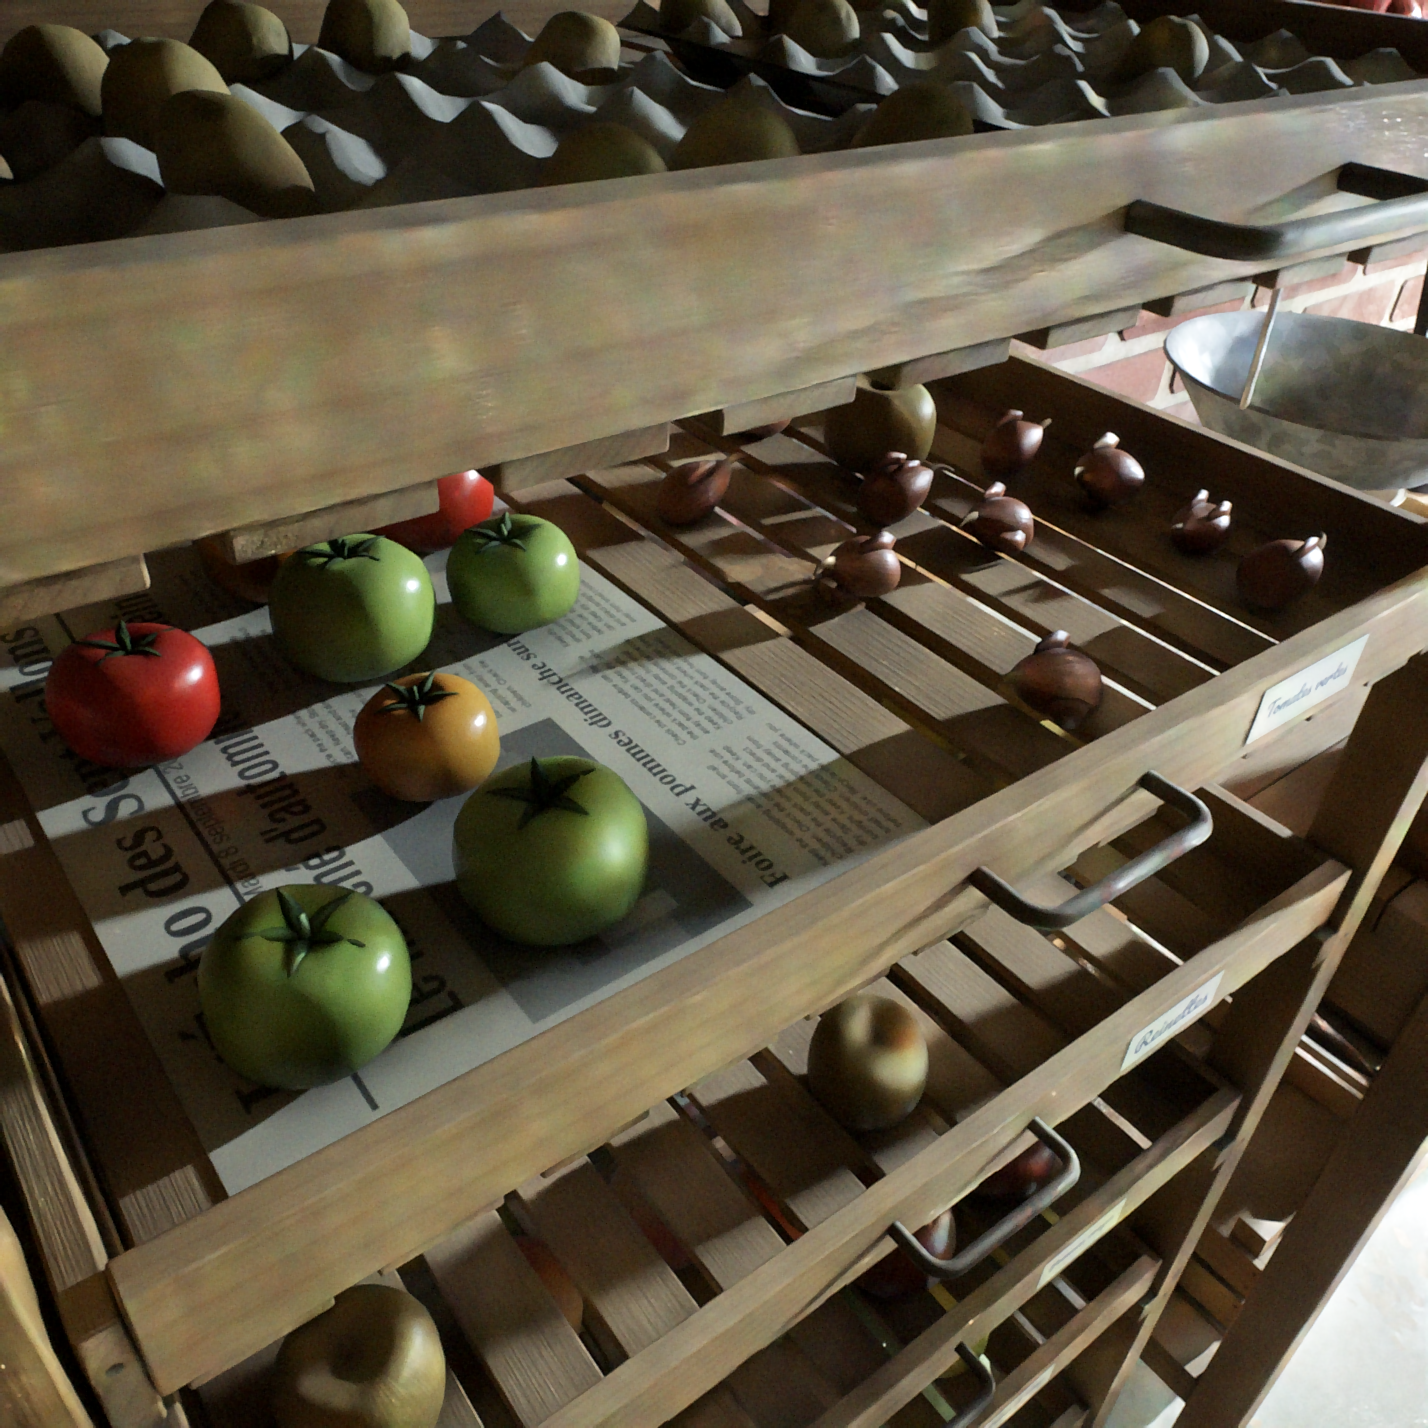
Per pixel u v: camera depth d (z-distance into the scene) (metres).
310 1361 0.490
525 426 0.231
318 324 0.197
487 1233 0.595
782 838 0.492
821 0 0.515
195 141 0.281
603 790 0.425
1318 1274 1.054
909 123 0.341
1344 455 0.851
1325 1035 1.573
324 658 0.535
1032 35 0.581
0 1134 0.328
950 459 0.799
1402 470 0.859
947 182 0.266
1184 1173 1.002
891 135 0.344
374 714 0.478
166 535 0.199
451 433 0.222
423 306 0.207
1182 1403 1.412
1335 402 1.018
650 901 0.460
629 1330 0.560
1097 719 0.571
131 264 0.177
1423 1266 1.564
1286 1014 0.866
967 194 0.271
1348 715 1.041
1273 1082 0.923
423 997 0.418
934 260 0.275
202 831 0.479
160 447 0.192
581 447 0.244
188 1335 0.304
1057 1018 0.727
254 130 0.286
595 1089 0.362
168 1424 0.320
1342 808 0.778
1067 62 0.515
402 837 0.482
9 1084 0.339
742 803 0.508
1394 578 0.688
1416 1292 1.535
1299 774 0.971
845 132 0.383
